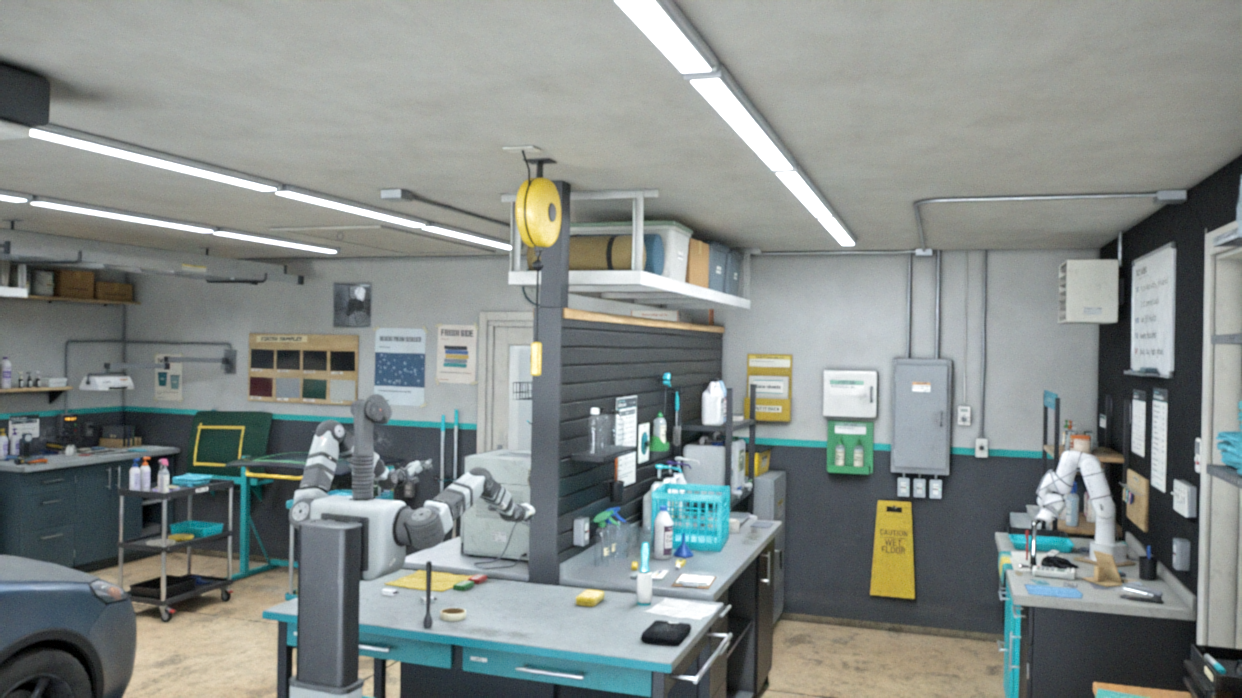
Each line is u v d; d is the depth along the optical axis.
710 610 3.546
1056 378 6.062
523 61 2.286
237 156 3.539
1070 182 3.727
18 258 5.611
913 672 5.550
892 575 6.306
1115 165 3.373
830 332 6.514
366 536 2.854
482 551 4.247
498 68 2.348
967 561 6.221
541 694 3.905
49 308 7.736
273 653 5.659
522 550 4.185
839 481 6.486
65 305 7.879
